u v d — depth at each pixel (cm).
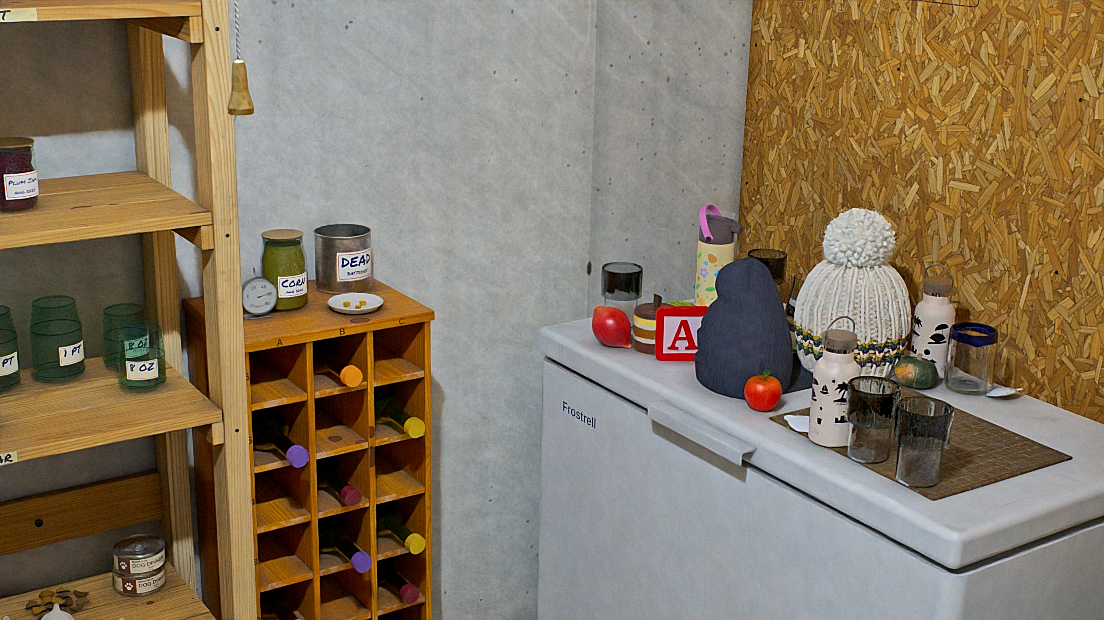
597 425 259.1
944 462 211.3
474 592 296.9
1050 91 237.7
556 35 270.9
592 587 269.1
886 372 244.9
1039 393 249.1
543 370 272.4
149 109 223.5
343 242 243.2
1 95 216.9
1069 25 232.7
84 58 222.4
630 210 292.7
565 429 268.7
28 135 220.8
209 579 254.0
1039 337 247.3
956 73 253.8
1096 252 234.9
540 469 279.7
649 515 249.4
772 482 219.7
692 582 241.5
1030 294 247.5
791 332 267.6
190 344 242.7
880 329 240.0
